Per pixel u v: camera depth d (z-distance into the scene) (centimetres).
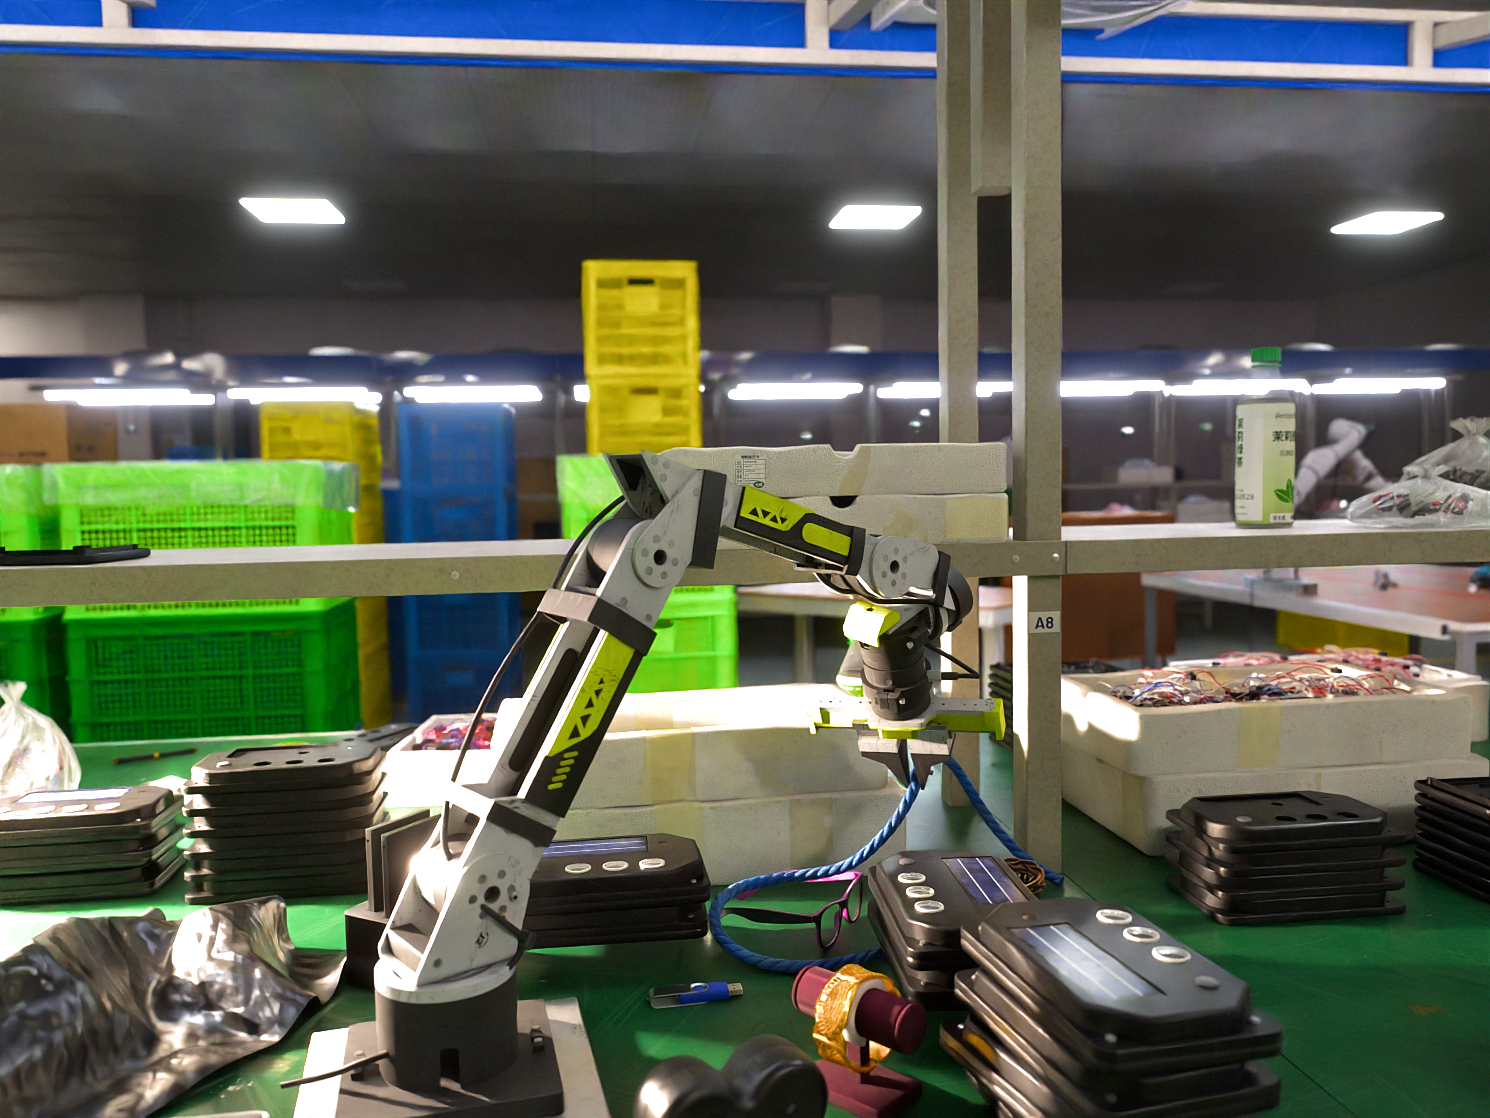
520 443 1207.0
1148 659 490.5
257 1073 82.7
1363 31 221.7
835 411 1220.5
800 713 143.3
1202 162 725.7
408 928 78.6
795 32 207.6
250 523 314.4
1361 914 107.3
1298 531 128.0
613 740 116.8
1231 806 114.0
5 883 117.4
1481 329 1069.6
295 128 622.4
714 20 205.5
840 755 120.9
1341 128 659.3
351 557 113.6
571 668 86.7
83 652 310.9
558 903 95.2
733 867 119.2
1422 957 98.5
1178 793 125.2
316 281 1079.3
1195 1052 62.5
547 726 84.8
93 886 118.3
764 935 106.0
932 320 1256.2
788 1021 89.0
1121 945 72.2
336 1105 72.7
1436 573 458.4
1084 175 751.6
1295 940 102.6
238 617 314.5
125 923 96.4
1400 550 122.9
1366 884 107.4
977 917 85.4
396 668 654.5
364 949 95.5
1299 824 106.6
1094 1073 63.6
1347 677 137.0
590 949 103.6
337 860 118.8
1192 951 71.3
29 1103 76.8
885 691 104.1
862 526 115.2
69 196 754.0
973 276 142.3
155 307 1150.9
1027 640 119.1
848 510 114.9
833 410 1220.1
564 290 1155.6
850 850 120.8
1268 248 1009.1
